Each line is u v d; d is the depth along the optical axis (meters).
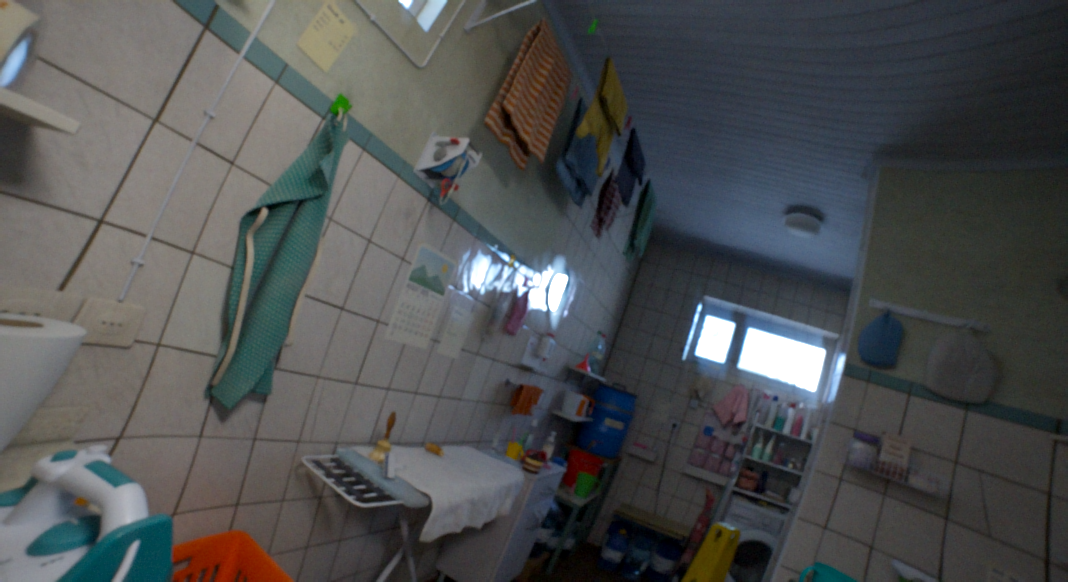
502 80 1.467
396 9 0.974
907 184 1.532
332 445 1.232
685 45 1.508
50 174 0.549
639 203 2.166
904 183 1.537
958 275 1.389
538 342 2.347
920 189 1.508
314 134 0.914
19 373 0.486
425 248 1.389
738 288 3.444
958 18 1.075
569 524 2.590
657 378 3.542
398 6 0.975
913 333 1.401
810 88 1.422
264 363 0.839
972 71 1.181
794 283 3.249
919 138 1.428
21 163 0.532
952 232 1.430
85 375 0.629
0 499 0.407
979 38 1.108
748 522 2.534
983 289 1.354
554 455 3.218
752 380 3.314
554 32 1.654
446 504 1.149
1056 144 1.345
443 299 1.546
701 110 1.879
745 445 3.106
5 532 0.386
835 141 1.625
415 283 1.393
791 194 2.197
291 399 1.059
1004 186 1.414
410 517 1.713
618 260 3.252
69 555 0.372
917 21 1.095
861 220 2.078
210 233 0.759
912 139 1.442
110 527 0.360
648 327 3.682
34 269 0.560
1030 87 1.203
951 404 1.305
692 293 3.599
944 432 1.294
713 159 2.245
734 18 1.278
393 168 1.171
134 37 0.580
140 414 0.709
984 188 1.432
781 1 1.153
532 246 2.018
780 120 1.676
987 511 1.221
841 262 2.646
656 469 3.344
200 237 0.741
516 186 1.759
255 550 0.892
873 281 1.506
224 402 0.800
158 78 0.609
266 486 1.024
